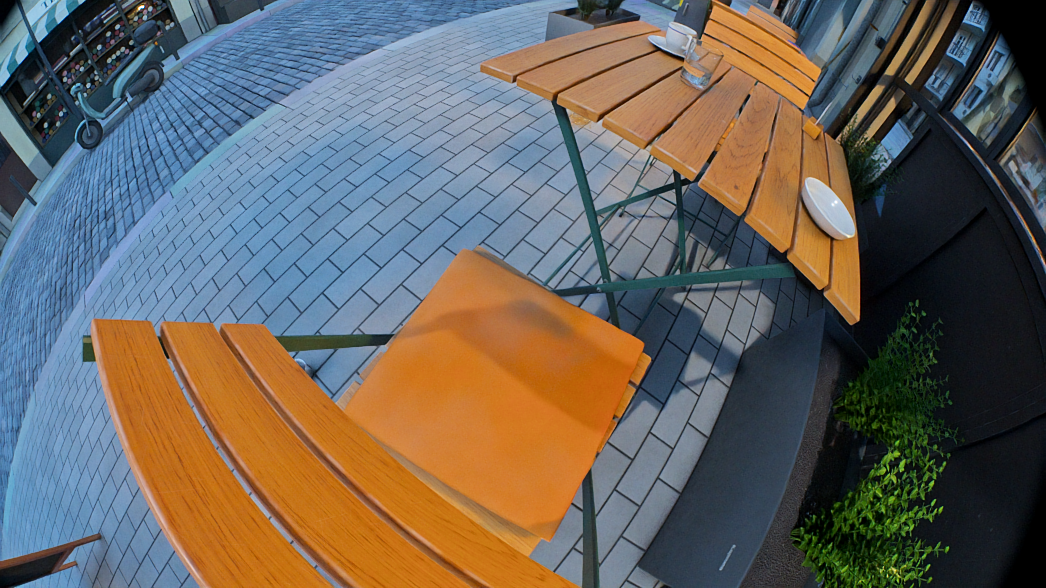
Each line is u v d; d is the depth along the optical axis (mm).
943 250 468
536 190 1237
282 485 149
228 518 106
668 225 1206
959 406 273
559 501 368
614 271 1095
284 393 221
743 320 1042
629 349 458
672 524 705
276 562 105
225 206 1180
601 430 410
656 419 887
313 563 665
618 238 1158
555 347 452
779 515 452
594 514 358
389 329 971
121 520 560
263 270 1041
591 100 346
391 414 403
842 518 300
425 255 1087
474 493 371
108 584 390
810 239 278
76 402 702
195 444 125
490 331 460
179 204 1198
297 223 1135
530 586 182
